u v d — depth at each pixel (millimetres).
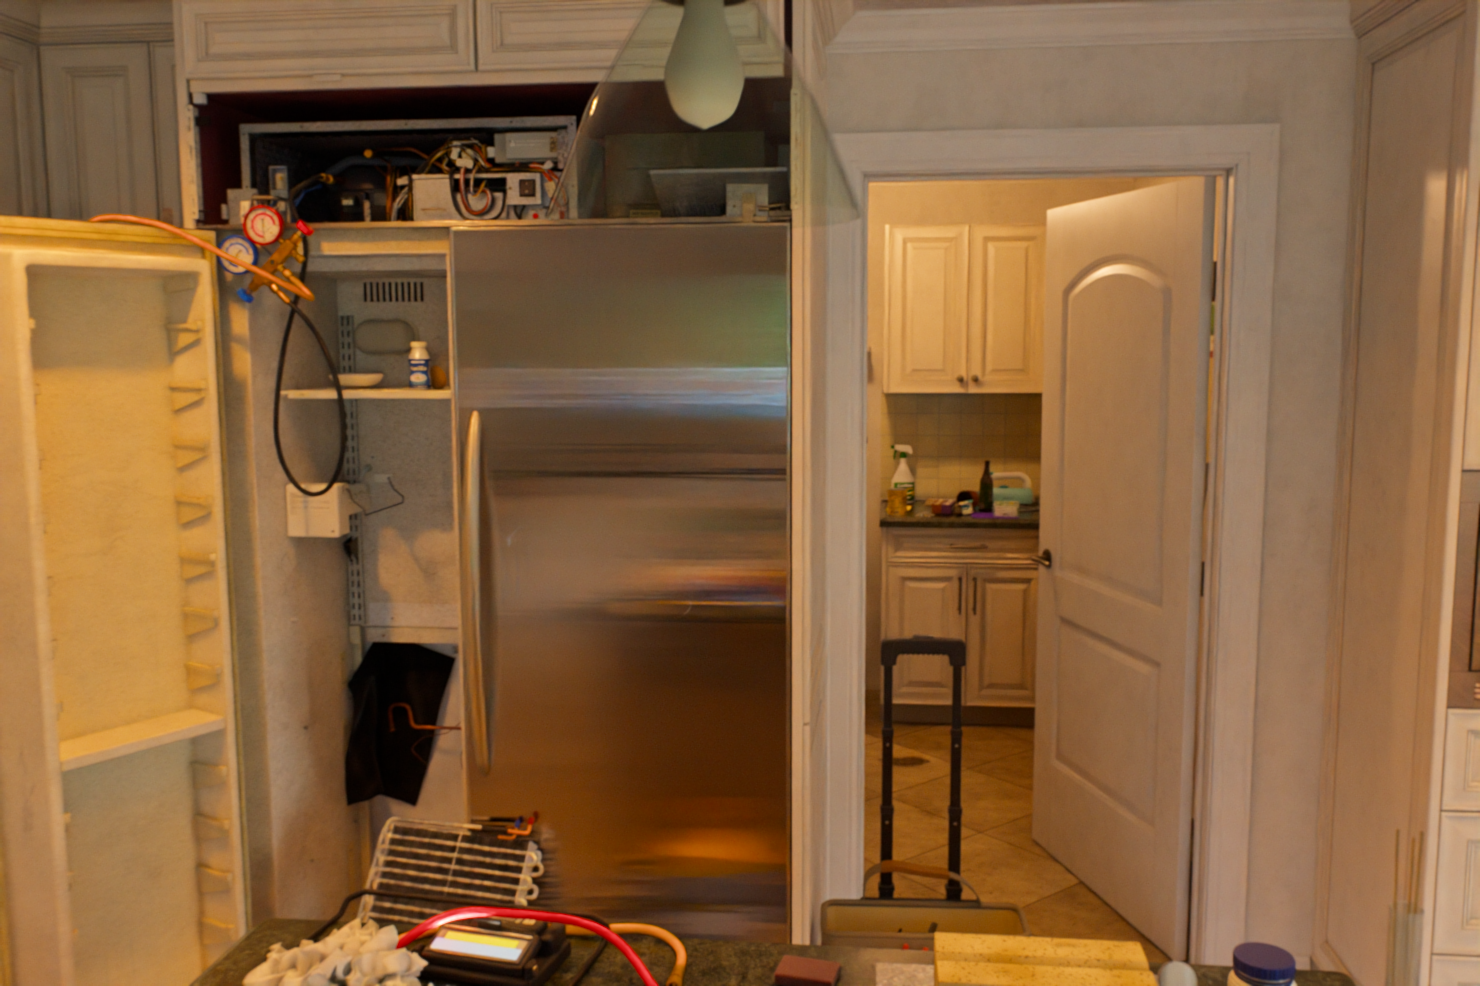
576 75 2461
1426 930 2558
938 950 1423
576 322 2519
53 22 2924
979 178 3144
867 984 1482
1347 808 2981
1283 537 3109
